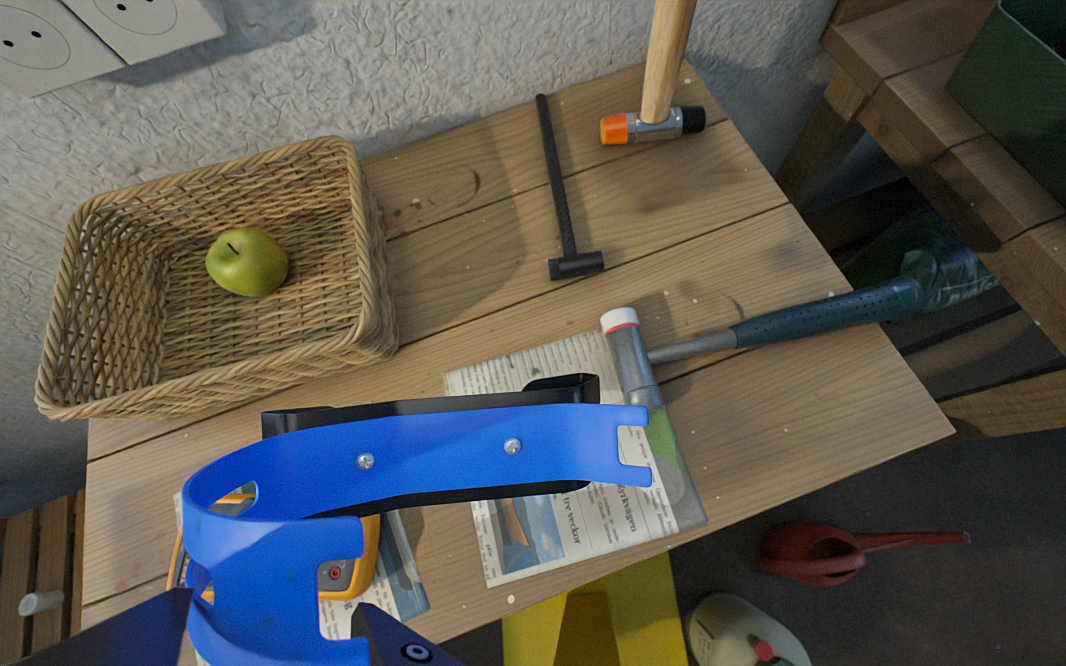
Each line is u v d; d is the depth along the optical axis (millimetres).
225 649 104
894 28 652
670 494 413
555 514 416
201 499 139
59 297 425
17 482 1075
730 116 797
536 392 215
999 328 1062
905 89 610
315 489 190
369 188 503
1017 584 1089
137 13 356
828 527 1052
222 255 477
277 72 470
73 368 420
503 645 1127
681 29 419
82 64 373
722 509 406
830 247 1177
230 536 103
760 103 795
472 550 412
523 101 612
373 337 419
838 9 645
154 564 431
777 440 423
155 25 367
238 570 102
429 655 114
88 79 384
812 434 422
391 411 207
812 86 804
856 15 655
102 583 429
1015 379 679
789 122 878
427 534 420
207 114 483
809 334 433
